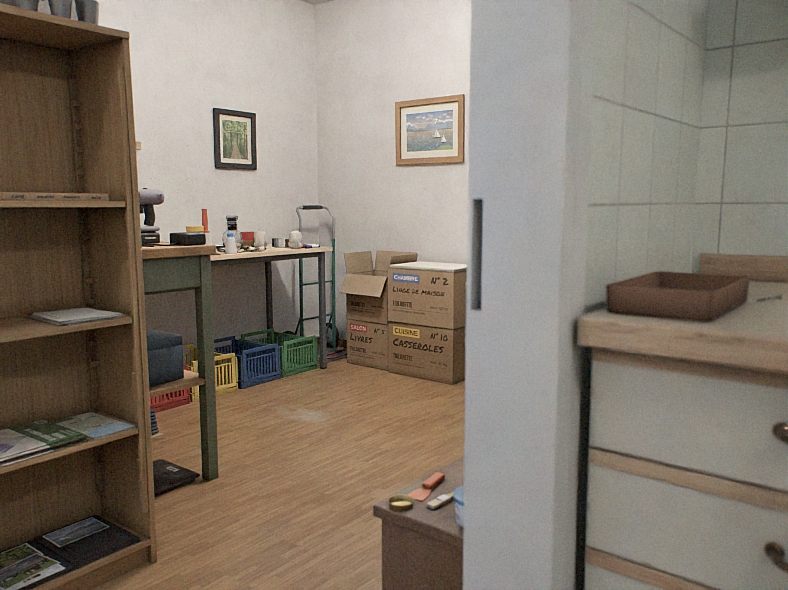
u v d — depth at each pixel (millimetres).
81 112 1971
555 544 952
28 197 1689
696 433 875
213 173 4223
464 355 4016
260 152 4500
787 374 802
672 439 894
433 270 3939
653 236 1210
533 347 927
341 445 2963
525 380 940
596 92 959
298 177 4786
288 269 4785
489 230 949
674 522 905
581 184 919
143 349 1921
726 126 1347
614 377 933
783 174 1297
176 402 3528
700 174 1385
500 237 939
